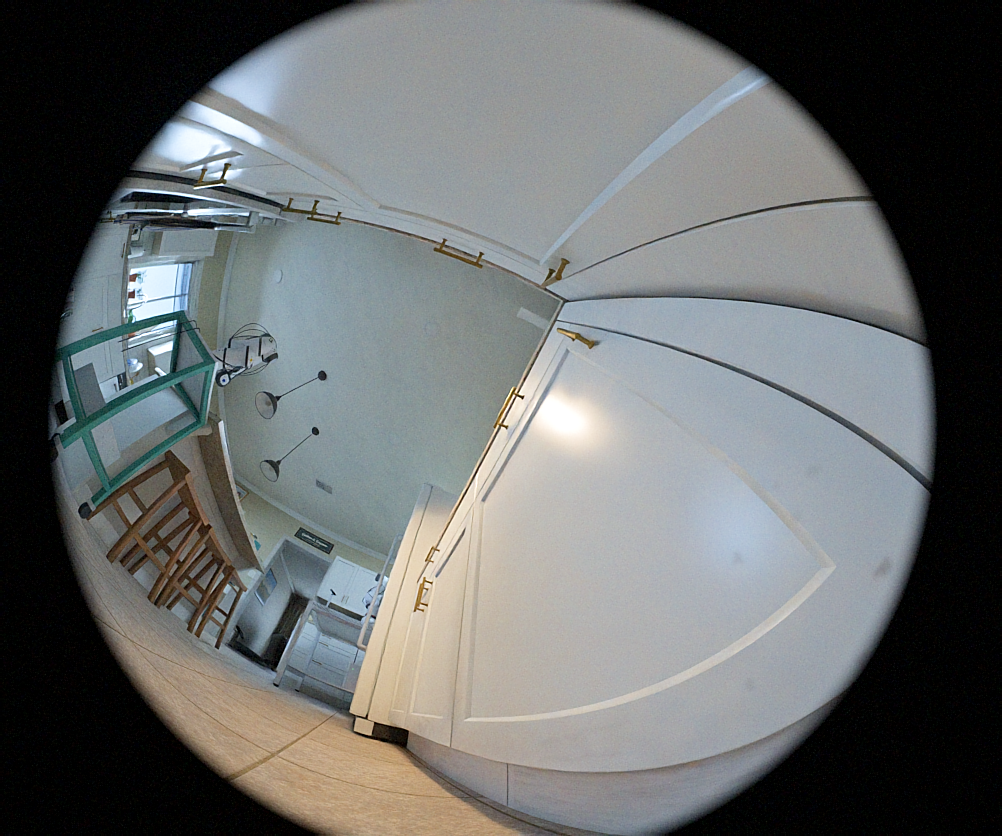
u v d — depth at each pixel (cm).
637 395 23.5
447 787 14.2
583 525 23.7
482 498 64.9
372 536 365.1
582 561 21.2
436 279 212.7
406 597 111.5
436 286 215.6
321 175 20.4
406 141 12.8
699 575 10.2
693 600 9.6
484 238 39.5
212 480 99.6
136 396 27.5
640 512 17.4
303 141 11.3
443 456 294.0
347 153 15.2
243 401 266.4
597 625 15.2
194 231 89.7
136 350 84.2
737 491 10.1
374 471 306.9
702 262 12.6
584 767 5.8
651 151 6.4
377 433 283.0
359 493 325.0
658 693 7.0
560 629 18.5
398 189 25.8
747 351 11.0
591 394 33.4
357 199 31.7
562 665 15.4
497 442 74.8
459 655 32.5
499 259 51.2
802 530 5.1
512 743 11.7
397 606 104.7
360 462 301.8
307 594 523.7
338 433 284.4
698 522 12.0
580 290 45.0
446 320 229.8
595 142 8.0
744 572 7.6
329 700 130.8
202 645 40.6
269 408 177.1
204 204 26.5
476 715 19.6
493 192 20.3
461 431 279.7
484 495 64.4
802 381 6.8
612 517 20.3
